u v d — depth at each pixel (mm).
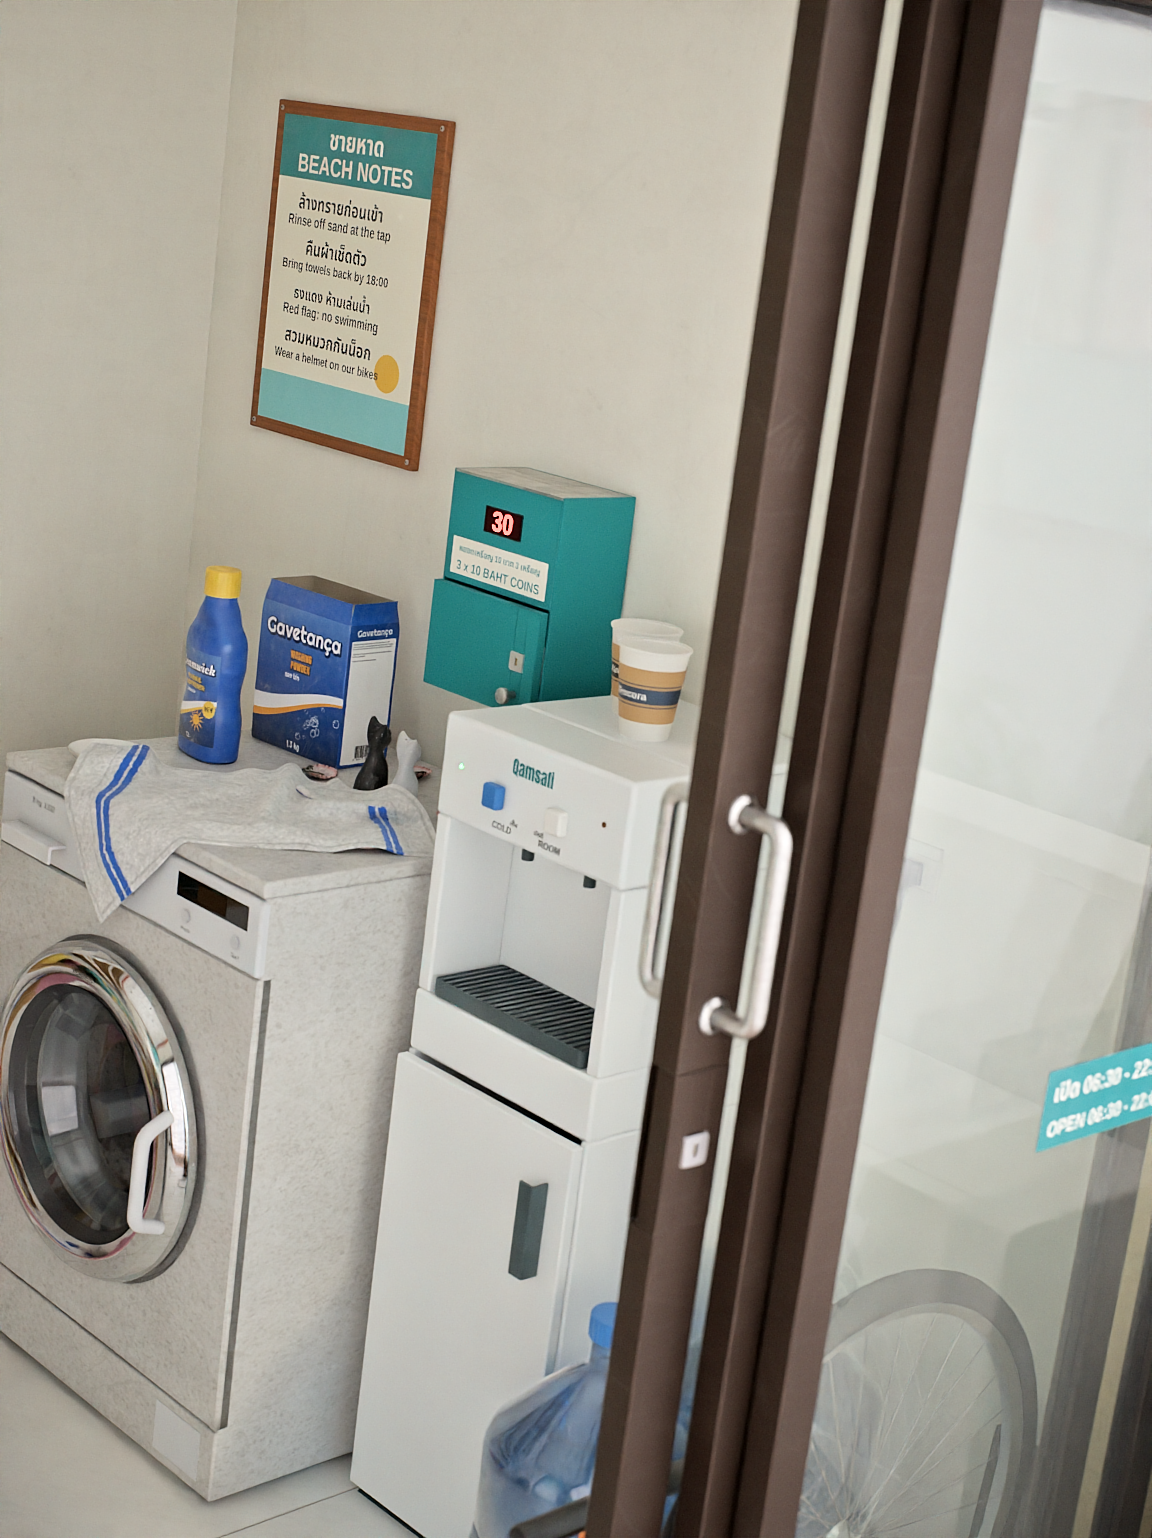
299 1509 3163
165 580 3993
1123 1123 2195
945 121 1716
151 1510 3120
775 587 1777
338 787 3313
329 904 2998
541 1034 2907
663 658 2917
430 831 3197
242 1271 3059
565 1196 2867
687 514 3190
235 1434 3124
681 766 2856
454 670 3320
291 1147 3061
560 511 3167
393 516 3626
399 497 3612
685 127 3139
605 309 3270
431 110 3493
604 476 3296
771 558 1766
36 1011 3277
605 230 3258
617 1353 1919
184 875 3041
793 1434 1947
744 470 1749
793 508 1768
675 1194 1882
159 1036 3065
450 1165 3017
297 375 3740
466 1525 3049
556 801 2853
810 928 1851
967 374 1748
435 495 3553
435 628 3342
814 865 1834
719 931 1836
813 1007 1879
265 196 3790
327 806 3203
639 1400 1919
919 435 1752
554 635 3211
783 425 1738
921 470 1753
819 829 1827
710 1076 1874
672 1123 1857
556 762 2848
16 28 3563
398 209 3537
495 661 3258
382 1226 3126
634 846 2782
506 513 3240
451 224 3481
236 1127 3010
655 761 2864
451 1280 3033
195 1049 3061
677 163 3154
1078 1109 2136
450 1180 3019
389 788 3241
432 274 3496
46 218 3676
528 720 2984
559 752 2853
